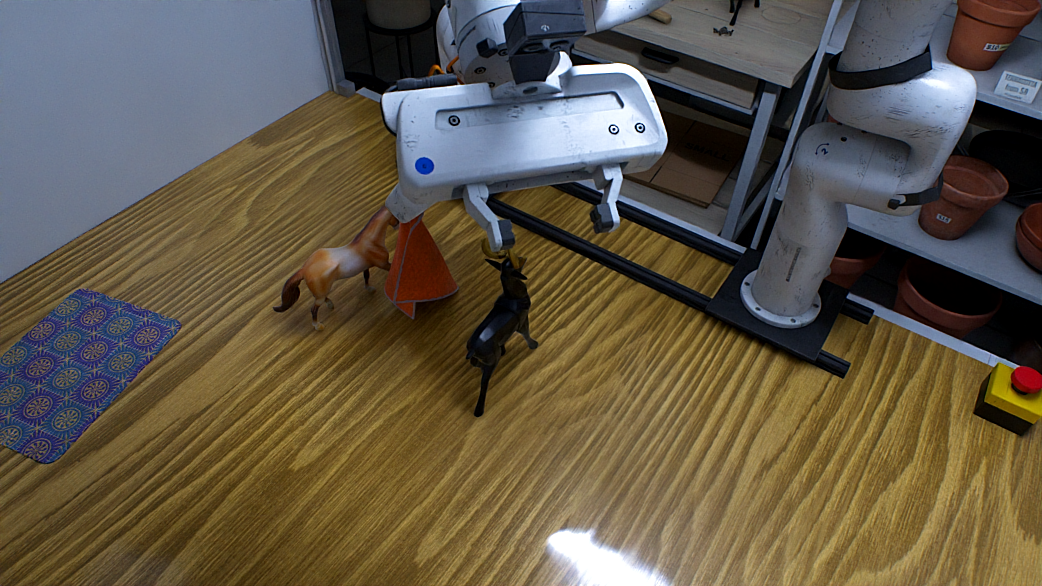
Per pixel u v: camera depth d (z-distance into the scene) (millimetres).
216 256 1165
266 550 816
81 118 1109
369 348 1033
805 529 847
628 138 499
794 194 908
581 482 887
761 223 1805
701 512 861
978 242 1611
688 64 1707
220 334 1046
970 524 853
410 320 1073
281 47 1384
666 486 885
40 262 1147
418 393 978
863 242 1941
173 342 1033
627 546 829
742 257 1148
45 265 1142
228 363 1008
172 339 1037
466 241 1202
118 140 1179
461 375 1002
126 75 1141
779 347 1044
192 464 892
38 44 1006
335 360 1016
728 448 925
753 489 884
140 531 827
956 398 988
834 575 807
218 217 1235
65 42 1037
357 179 1319
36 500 851
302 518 845
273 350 1027
